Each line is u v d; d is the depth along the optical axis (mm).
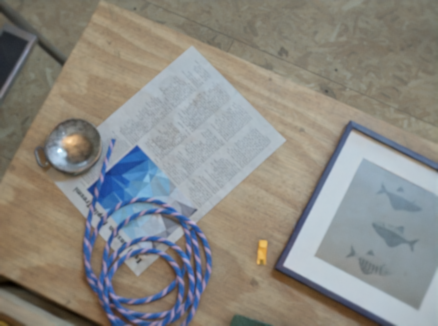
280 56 1854
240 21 1880
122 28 1017
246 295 921
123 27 1017
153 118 982
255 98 988
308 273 914
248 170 962
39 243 942
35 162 969
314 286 901
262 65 1848
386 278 914
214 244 938
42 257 937
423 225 932
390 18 1877
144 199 946
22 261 936
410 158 955
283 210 948
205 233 942
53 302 1644
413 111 1812
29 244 941
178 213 935
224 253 935
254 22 1879
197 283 913
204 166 964
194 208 950
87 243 934
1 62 1368
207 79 995
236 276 927
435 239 927
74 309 920
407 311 901
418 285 911
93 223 946
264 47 1861
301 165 963
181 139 974
